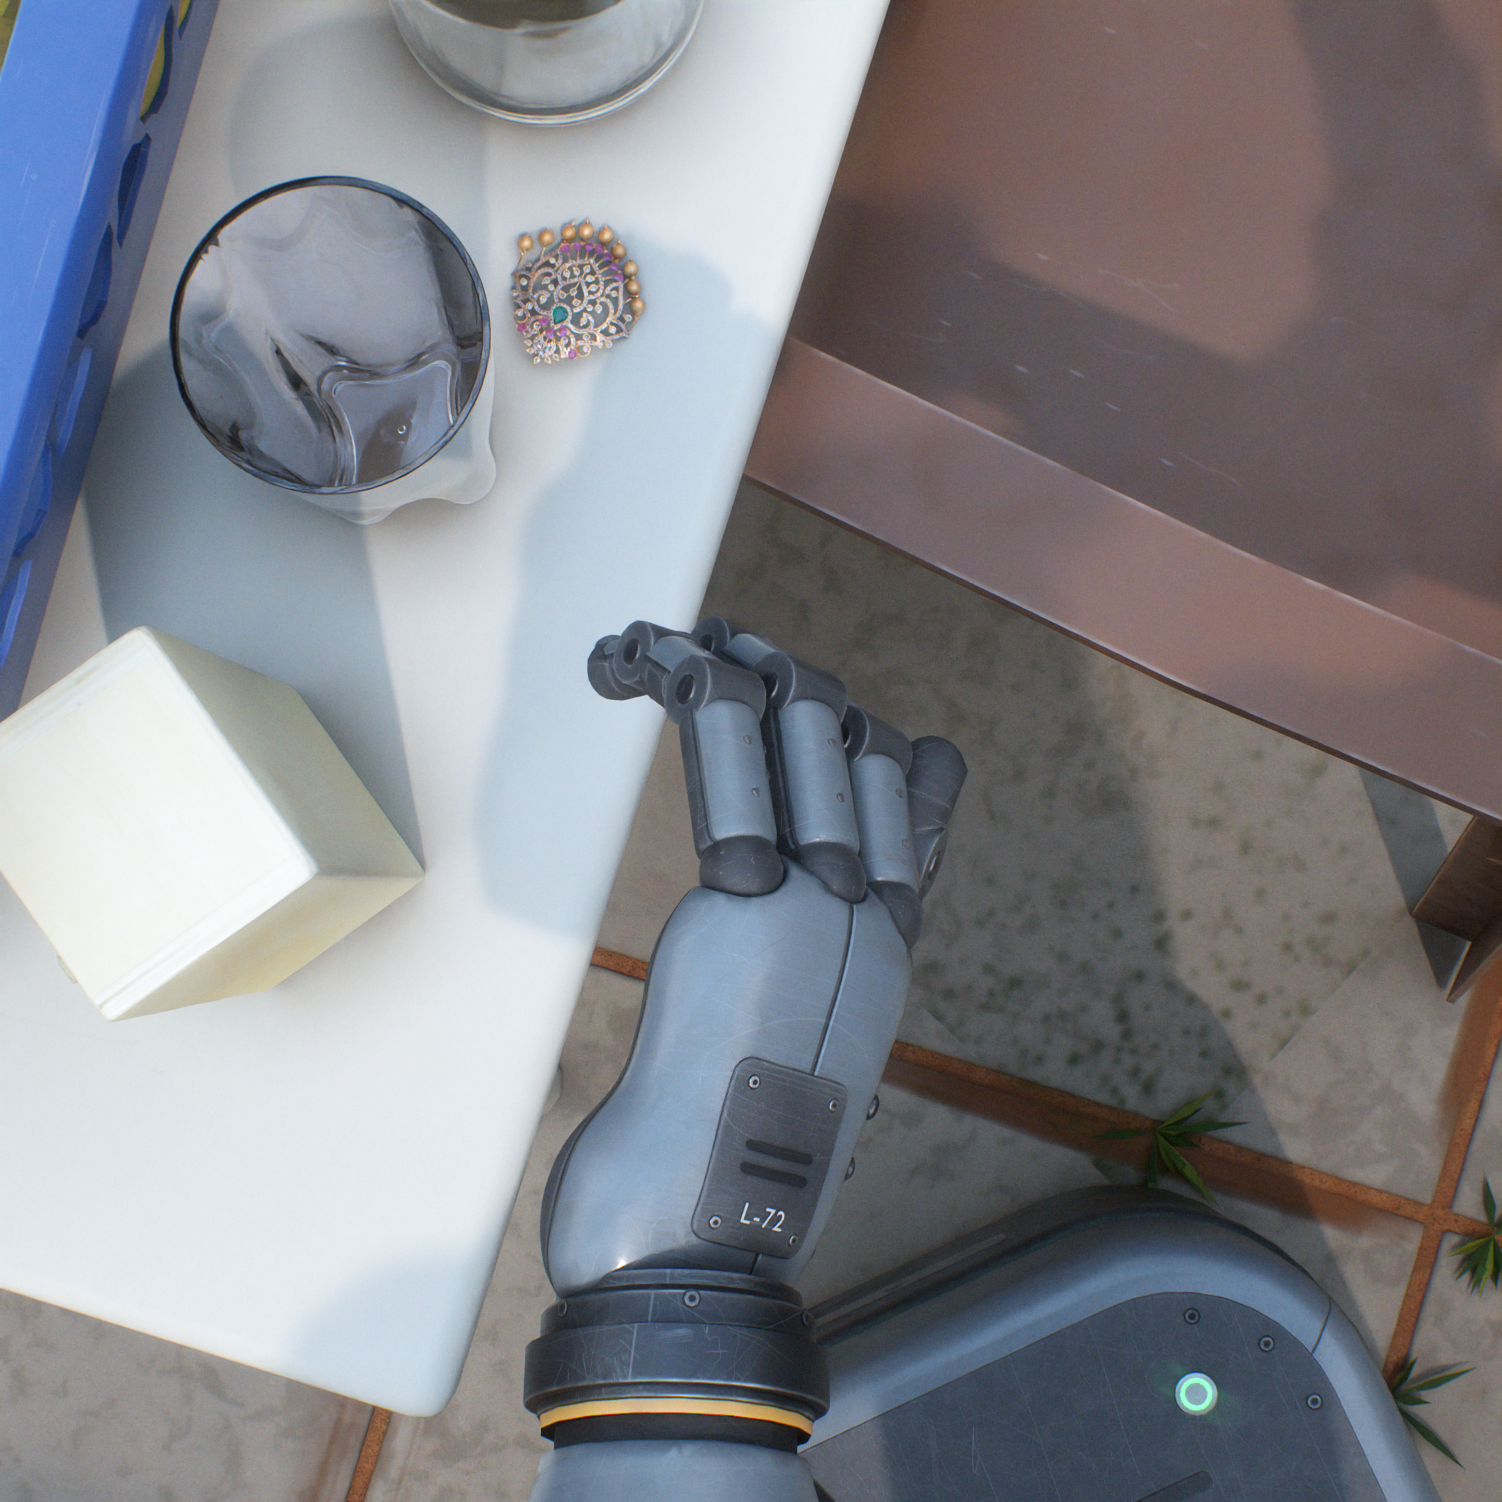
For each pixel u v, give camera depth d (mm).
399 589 856
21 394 587
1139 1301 1310
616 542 857
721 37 864
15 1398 1556
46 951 851
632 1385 529
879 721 614
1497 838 1161
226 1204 847
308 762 759
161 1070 849
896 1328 1351
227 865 642
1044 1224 1442
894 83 1158
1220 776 1575
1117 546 919
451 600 856
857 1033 572
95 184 594
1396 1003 1569
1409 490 1158
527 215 861
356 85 863
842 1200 1563
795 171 862
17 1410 1556
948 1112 1565
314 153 862
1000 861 1572
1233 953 1570
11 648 805
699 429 858
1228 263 1155
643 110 863
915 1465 1306
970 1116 1565
